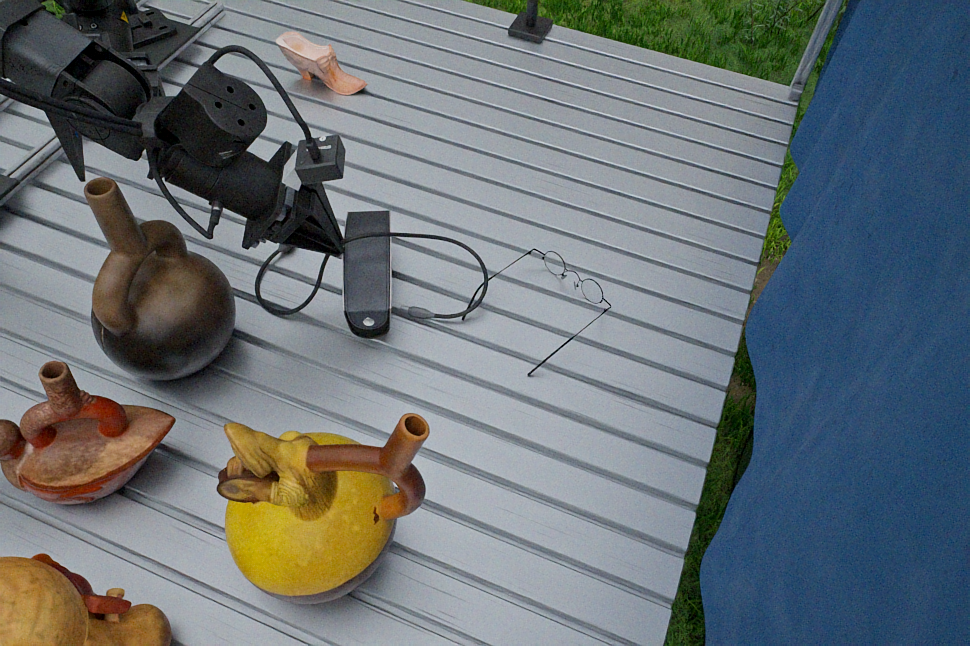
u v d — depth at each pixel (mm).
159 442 708
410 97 1124
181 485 736
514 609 680
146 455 702
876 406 401
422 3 1282
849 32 913
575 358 850
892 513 342
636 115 1124
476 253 880
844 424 445
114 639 577
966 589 275
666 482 763
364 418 791
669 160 1065
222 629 657
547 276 923
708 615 669
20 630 497
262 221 727
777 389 742
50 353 835
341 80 1118
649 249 958
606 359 851
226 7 1248
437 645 658
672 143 1088
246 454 524
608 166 1062
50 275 887
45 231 928
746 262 963
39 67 624
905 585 325
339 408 797
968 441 287
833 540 403
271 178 731
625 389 829
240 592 677
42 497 686
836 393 536
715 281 937
